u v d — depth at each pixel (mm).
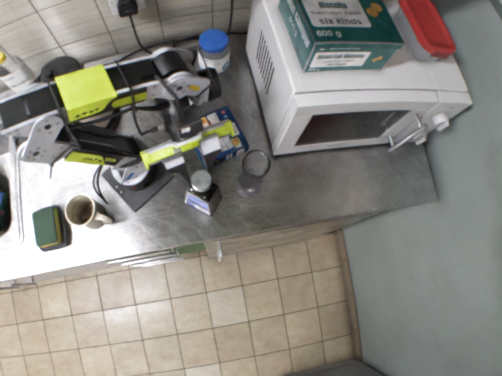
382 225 1181
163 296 1684
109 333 1677
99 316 1681
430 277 916
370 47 440
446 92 524
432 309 924
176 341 1675
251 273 1688
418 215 928
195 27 768
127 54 802
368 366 1468
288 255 1691
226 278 1687
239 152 772
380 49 450
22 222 782
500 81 463
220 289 1686
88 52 772
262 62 662
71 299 1684
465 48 524
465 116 612
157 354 1673
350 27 428
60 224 778
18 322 1680
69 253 781
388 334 1259
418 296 1001
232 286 1686
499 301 616
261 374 1668
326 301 1682
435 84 522
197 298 1684
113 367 1670
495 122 521
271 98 670
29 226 784
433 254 883
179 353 1673
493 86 489
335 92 522
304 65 501
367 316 1455
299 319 1678
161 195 786
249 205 784
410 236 998
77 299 1684
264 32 583
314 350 1672
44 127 372
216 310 1681
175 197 785
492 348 648
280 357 1671
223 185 786
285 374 1661
